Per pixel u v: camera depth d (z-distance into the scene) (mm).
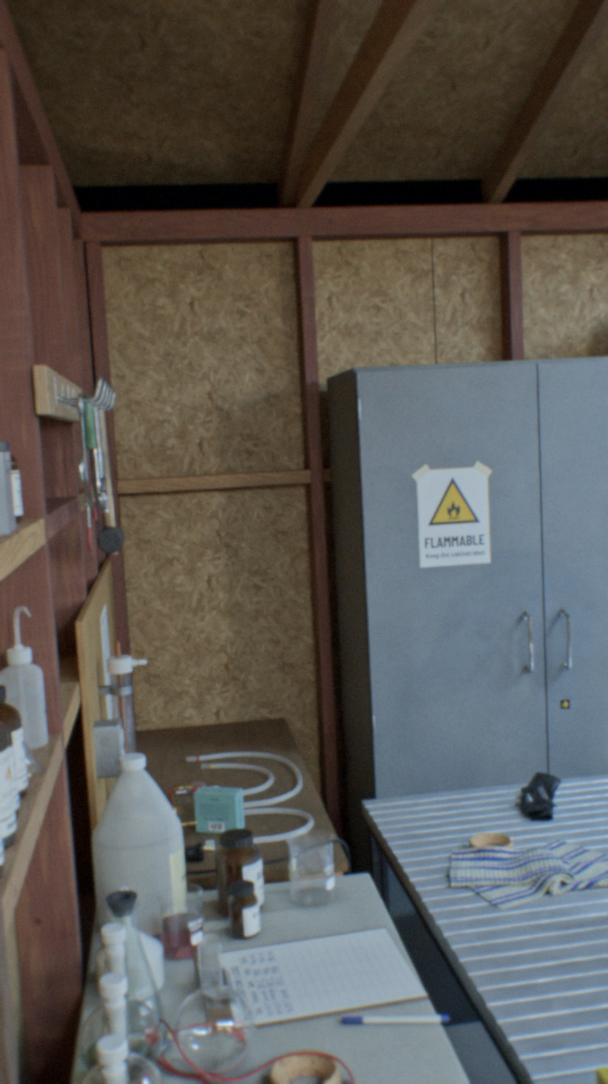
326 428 3060
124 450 2984
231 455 3029
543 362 2596
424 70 2522
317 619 3036
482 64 2519
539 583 2629
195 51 2376
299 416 3045
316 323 3025
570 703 2674
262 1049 1403
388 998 1506
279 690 3120
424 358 3081
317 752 3157
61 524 1751
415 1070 1340
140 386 2972
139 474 2997
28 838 1163
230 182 2954
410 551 2572
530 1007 1534
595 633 2664
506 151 2849
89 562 2501
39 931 1569
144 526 3014
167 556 3032
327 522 3089
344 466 2753
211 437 3015
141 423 2983
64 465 2099
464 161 2955
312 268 2919
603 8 2217
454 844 2148
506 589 2618
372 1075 1334
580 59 2386
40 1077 1593
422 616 2594
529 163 2998
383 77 1859
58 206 2394
